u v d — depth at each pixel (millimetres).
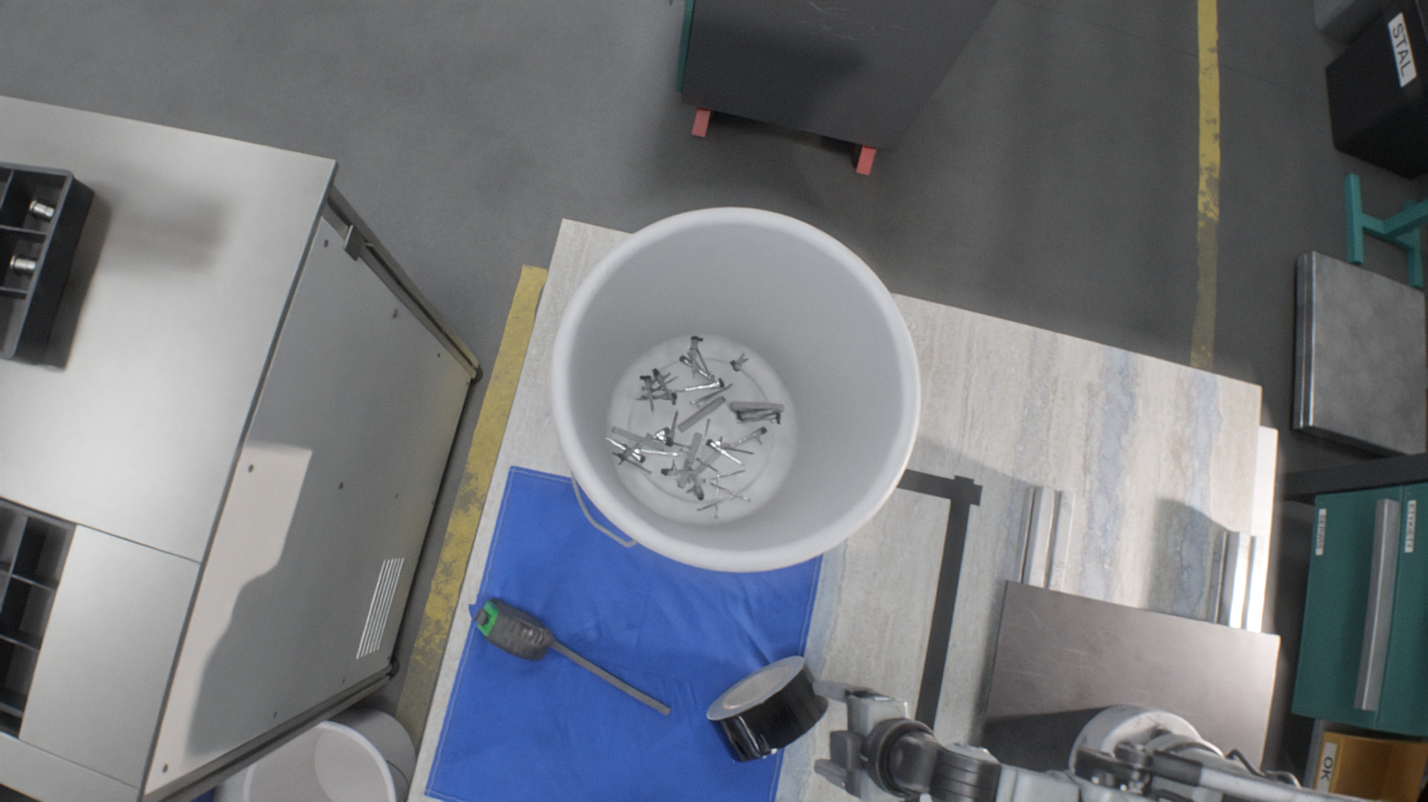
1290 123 1839
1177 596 841
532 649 766
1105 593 842
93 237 769
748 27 1379
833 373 745
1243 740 763
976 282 1735
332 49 1845
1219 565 835
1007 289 1732
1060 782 475
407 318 1122
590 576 842
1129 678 778
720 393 879
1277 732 1529
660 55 1846
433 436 1411
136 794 659
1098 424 882
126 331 749
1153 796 462
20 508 741
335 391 929
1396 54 1570
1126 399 888
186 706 725
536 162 1785
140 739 669
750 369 890
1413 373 1619
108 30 1861
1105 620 791
